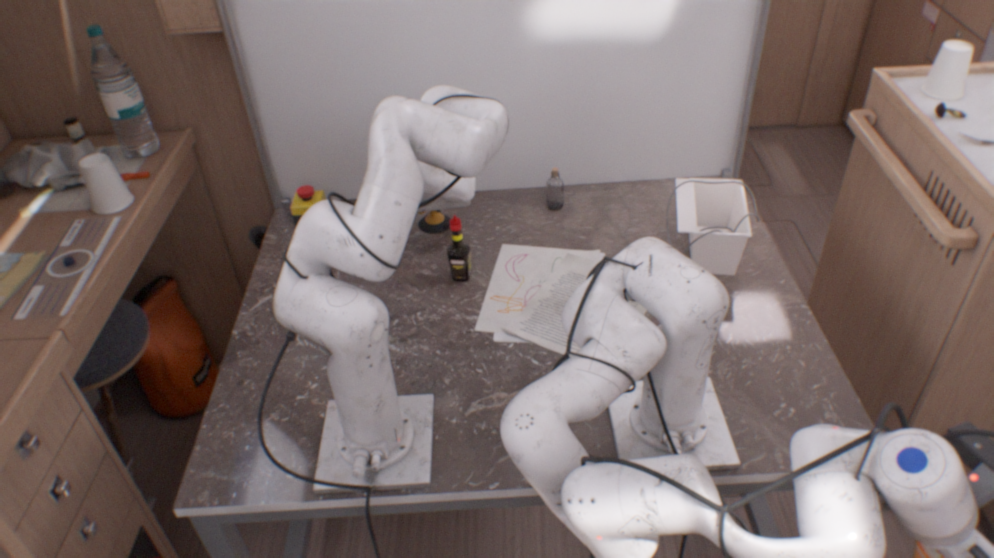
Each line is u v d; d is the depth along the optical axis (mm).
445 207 1632
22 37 1807
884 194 1809
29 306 1430
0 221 1672
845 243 2034
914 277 1687
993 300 1483
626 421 1237
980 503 779
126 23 1784
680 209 1521
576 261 1591
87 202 1713
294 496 1178
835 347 2126
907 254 1713
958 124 1641
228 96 1902
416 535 1950
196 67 1853
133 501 1622
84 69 1858
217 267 2230
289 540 1711
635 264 1078
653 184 1807
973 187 1452
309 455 1238
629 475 833
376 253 1028
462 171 1089
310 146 1738
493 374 1355
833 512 704
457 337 1435
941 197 1568
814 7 3118
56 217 1672
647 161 1791
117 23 1784
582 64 1632
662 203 1743
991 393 1655
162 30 1795
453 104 1170
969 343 1558
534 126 1723
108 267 1506
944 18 2602
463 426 1267
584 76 1649
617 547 866
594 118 1715
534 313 1472
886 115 1783
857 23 3158
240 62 1584
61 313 1408
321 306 1034
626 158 1784
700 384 1122
